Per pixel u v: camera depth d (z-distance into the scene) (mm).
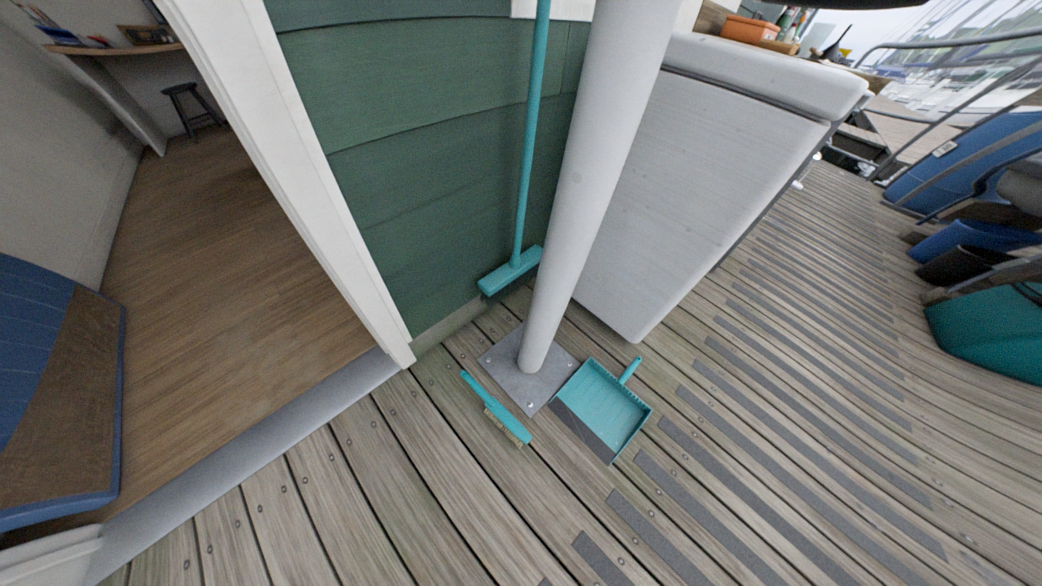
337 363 856
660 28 200
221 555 511
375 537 575
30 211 908
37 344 593
